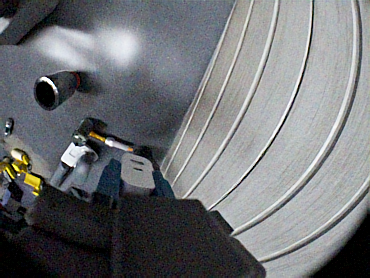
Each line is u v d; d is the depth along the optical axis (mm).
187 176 392
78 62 112
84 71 119
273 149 170
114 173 63
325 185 60
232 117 288
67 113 127
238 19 316
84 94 129
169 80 164
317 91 113
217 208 229
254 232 118
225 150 280
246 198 178
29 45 69
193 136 426
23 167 90
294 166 122
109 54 124
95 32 107
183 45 151
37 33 71
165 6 122
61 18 80
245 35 286
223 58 365
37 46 77
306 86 133
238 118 273
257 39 246
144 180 73
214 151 314
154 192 66
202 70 178
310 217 52
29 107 94
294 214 79
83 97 130
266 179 160
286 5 156
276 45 195
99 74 129
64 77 80
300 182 102
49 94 75
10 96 70
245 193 186
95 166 175
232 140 269
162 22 130
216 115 345
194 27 145
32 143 109
